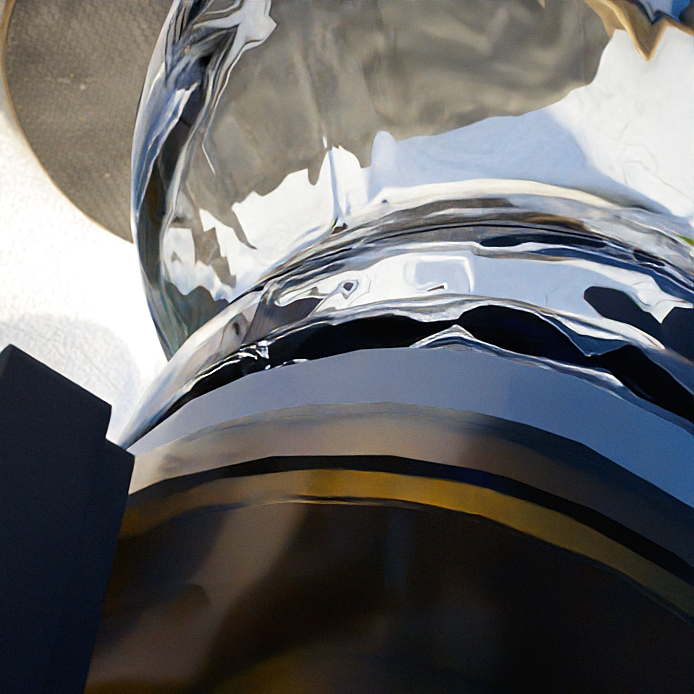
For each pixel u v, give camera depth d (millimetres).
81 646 73
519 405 111
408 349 119
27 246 573
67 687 70
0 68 527
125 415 632
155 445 114
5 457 77
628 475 106
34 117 531
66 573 73
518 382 114
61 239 574
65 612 74
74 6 506
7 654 67
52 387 84
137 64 524
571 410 112
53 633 70
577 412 112
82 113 533
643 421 115
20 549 73
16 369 83
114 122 537
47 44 514
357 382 113
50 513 76
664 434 115
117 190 555
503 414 109
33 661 68
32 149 539
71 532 76
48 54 516
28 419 81
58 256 578
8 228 567
